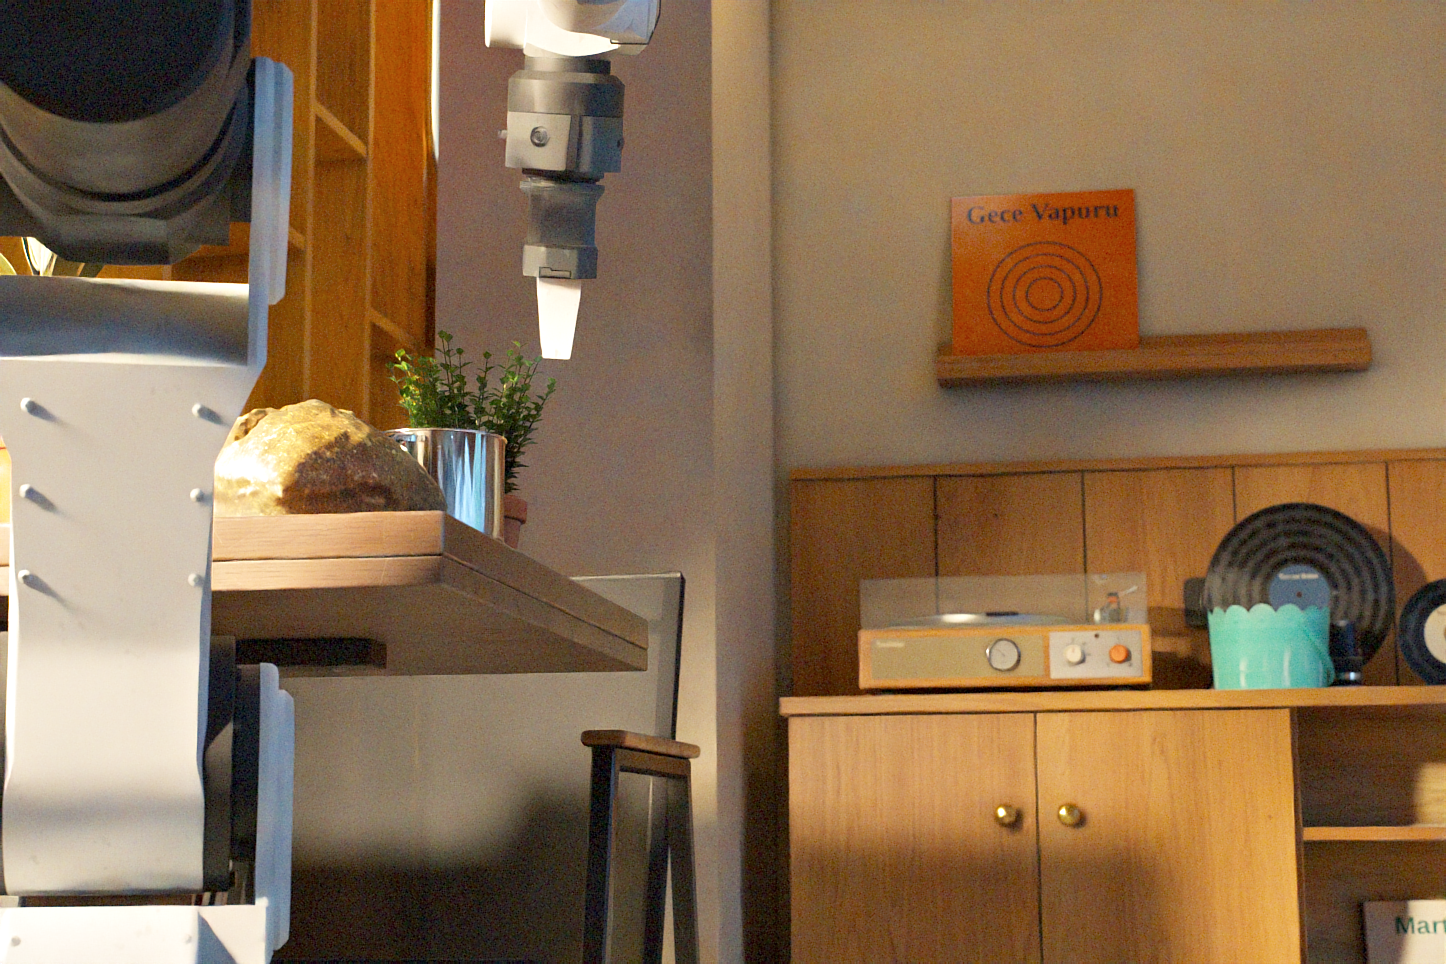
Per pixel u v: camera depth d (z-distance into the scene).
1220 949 3.509
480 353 3.649
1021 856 3.576
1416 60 4.116
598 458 3.593
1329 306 4.073
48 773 1.261
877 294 4.202
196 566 1.278
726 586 3.635
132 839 1.277
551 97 1.784
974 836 3.591
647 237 3.636
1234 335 4.077
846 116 4.262
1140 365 4.032
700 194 3.633
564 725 2.570
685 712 3.512
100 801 1.267
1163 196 4.149
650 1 1.748
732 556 3.700
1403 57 4.120
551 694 2.588
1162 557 4.030
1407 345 4.042
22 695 1.263
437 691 2.617
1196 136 4.156
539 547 3.586
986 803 3.596
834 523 4.128
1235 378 4.080
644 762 2.212
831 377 4.192
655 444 3.583
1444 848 3.873
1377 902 3.839
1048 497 4.076
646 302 3.620
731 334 3.762
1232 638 3.613
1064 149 4.190
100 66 1.036
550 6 1.695
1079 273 4.122
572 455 3.601
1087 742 3.586
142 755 1.271
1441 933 3.799
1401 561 3.967
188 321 1.305
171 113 1.053
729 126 3.810
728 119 3.803
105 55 1.037
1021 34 4.235
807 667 4.096
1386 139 4.103
